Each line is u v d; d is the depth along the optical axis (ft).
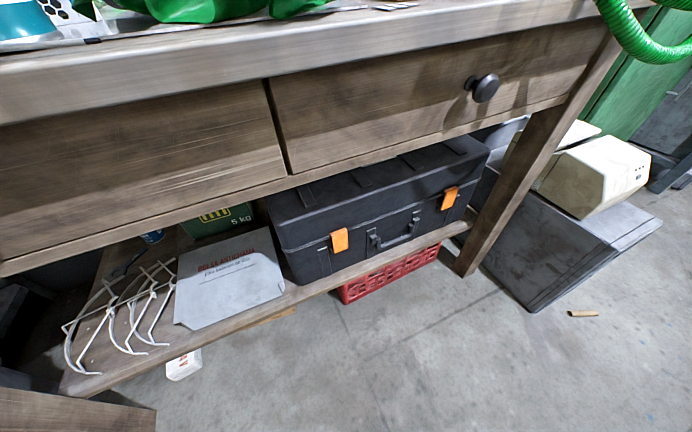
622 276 2.800
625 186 1.731
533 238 2.237
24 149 0.573
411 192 1.776
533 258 2.306
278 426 2.026
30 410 1.289
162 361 1.689
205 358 2.411
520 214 2.275
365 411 2.066
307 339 2.489
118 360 1.702
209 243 2.402
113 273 2.201
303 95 0.760
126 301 1.845
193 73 0.490
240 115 0.722
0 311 2.454
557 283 2.172
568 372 2.188
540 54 1.070
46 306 2.885
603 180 1.654
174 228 2.568
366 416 2.043
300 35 0.524
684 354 2.241
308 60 0.562
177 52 0.460
